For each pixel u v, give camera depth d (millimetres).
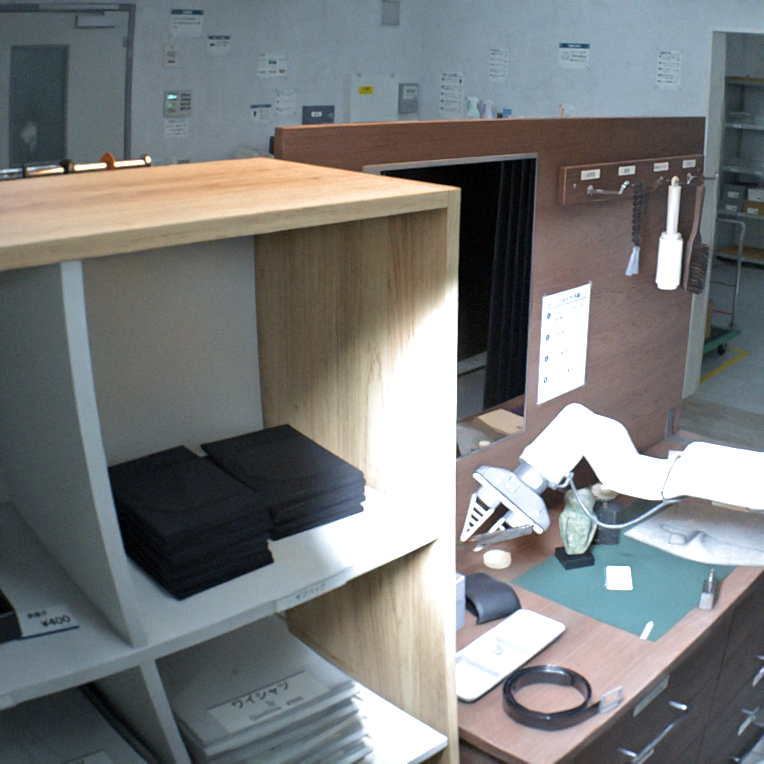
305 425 1096
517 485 1304
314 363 1064
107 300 940
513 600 1353
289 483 902
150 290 992
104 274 933
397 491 996
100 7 3801
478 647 1242
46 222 600
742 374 5266
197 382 1064
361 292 991
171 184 837
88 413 585
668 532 1672
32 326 628
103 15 3810
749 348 5806
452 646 996
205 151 4536
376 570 1047
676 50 4643
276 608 757
